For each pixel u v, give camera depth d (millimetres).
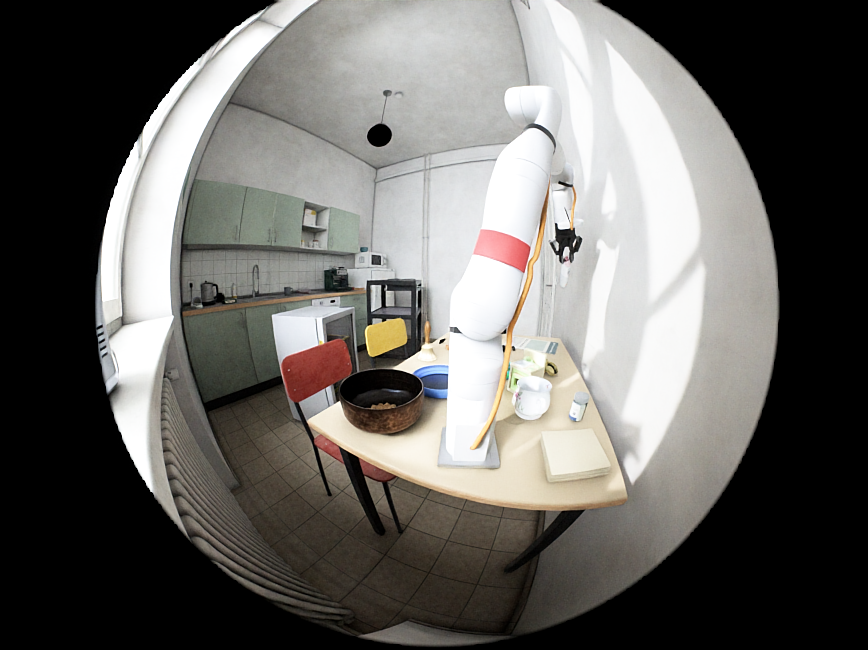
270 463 755
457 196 3075
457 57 1039
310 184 2347
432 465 316
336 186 2801
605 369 499
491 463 304
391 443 372
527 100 235
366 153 2966
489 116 2017
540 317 2698
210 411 911
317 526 469
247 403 1250
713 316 100
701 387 102
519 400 448
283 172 1893
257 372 1447
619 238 435
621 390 368
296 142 1901
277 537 298
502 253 256
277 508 471
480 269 265
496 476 280
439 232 3264
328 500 653
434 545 483
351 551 386
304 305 2003
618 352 429
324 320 1158
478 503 728
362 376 522
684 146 80
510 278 263
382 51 902
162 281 300
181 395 348
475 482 271
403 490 818
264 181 1682
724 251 68
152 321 229
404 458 331
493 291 263
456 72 1267
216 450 438
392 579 275
